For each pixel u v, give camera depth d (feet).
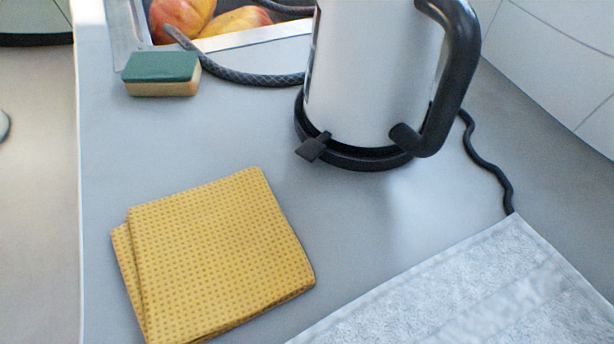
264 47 1.871
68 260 4.239
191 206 1.211
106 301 1.047
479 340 0.998
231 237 1.145
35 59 6.584
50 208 4.671
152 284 1.042
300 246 1.144
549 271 1.073
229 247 1.124
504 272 1.126
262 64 1.781
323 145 1.275
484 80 1.754
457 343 0.960
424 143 1.084
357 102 1.174
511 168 1.409
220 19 2.449
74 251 4.311
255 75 1.640
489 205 1.297
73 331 3.766
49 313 3.877
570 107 1.525
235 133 1.483
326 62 1.149
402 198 1.305
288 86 1.682
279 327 1.018
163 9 2.140
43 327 3.797
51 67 6.477
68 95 6.040
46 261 4.228
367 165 1.335
